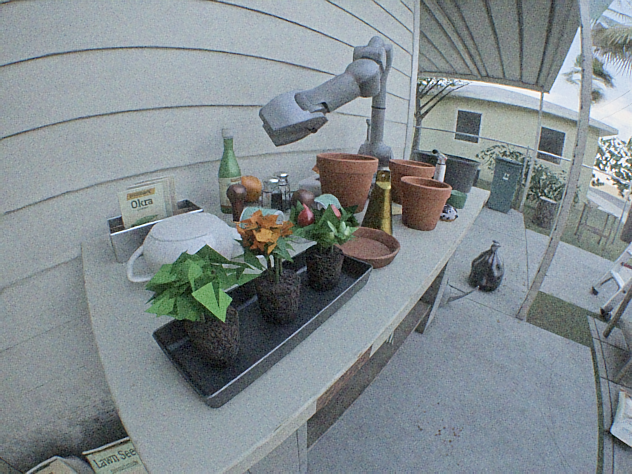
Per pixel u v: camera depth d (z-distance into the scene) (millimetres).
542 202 3106
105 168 424
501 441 677
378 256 412
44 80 242
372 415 869
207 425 156
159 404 162
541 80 2594
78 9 219
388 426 820
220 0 443
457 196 700
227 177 539
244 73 603
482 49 2338
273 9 563
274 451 374
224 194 556
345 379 232
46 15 169
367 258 371
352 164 539
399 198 708
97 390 495
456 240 511
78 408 438
